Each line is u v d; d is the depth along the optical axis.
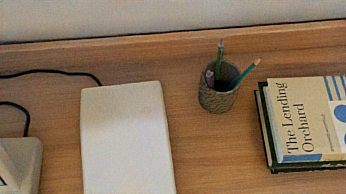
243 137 0.699
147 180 0.540
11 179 0.547
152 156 0.548
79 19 0.692
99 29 0.723
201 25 0.745
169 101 0.732
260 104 0.689
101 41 0.712
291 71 0.769
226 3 0.695
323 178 0.665
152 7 0.683
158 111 0.571
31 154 0.627
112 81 0.751
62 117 0.713
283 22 0.765
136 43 0.715
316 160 0.603
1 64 0.730
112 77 0.756
